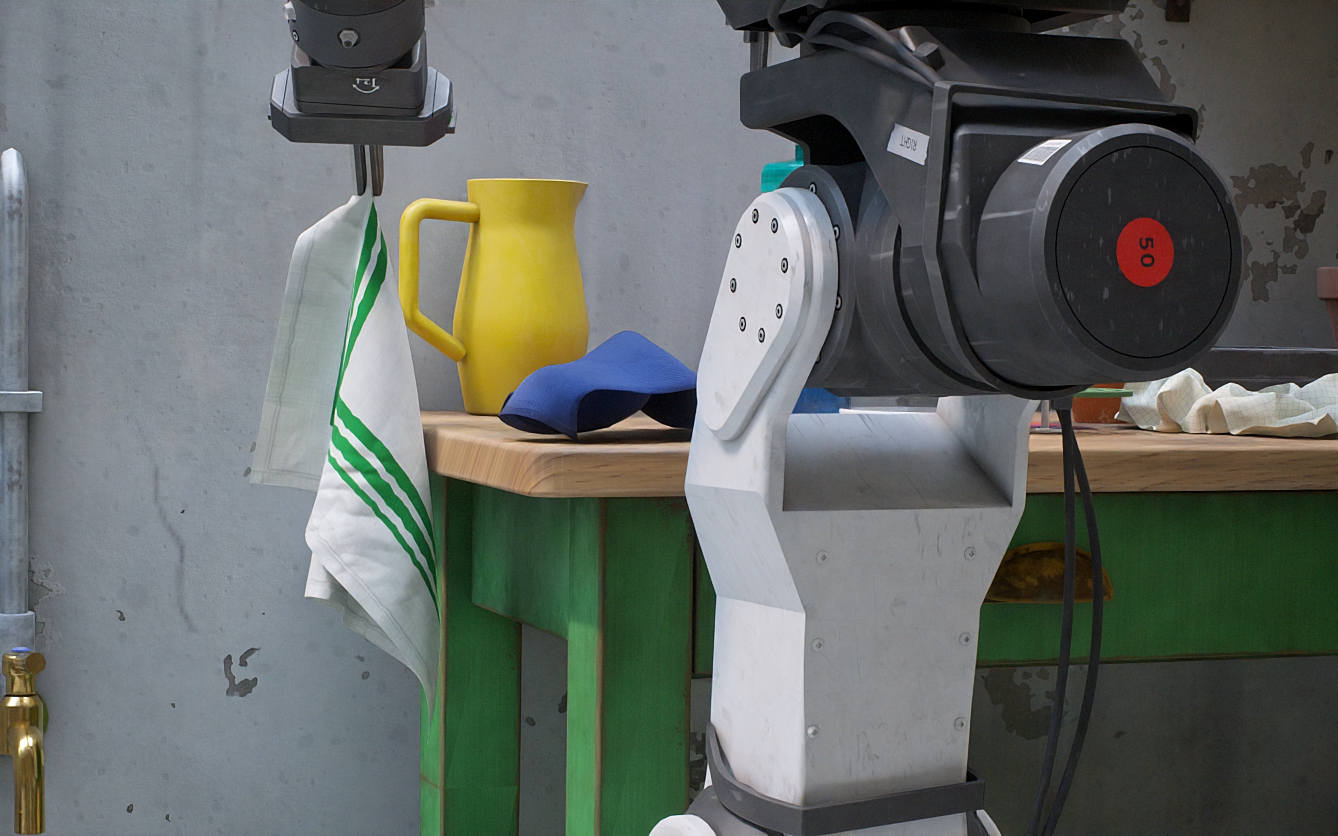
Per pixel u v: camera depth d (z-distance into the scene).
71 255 2.065
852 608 1.408
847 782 1.422
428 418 2.024
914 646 1.425
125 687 2.102
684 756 1.746
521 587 1.947
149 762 2.113
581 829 1.757
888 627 1.418
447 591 2.062
